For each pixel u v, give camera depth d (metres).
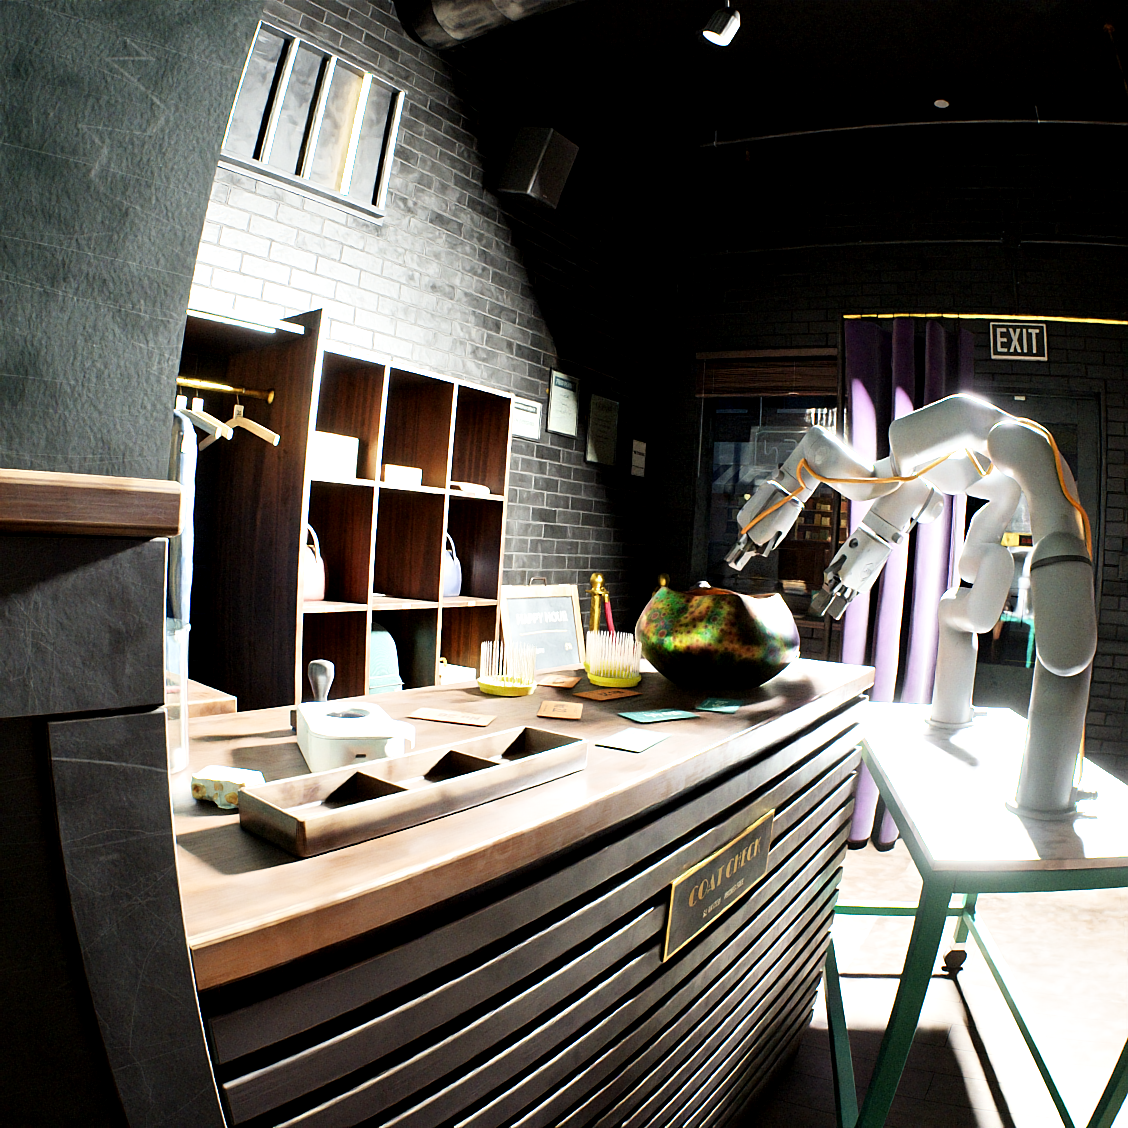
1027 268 3.647
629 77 3.640
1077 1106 0.937
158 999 0.281
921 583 2.803
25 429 0.238
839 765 1.369
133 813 0.280
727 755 0.877
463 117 3.136
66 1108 0.232
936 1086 1.342
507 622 3.206
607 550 4.427
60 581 0.251
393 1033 0.458
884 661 2.858
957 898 2.375
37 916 0.241
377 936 0.466
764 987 1.157
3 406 0.228
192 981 0.299
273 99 2.296
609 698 1.067
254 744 0.695
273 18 2.207
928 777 1.253
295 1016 0.389
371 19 2.589
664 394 4.854
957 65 2.993
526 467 3.766
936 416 1.180
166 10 0.245
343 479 2.327
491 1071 0.552
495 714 0.931
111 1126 0.251
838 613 1.483
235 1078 0.351
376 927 0.439
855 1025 1.644
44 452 0.246
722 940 0.954
